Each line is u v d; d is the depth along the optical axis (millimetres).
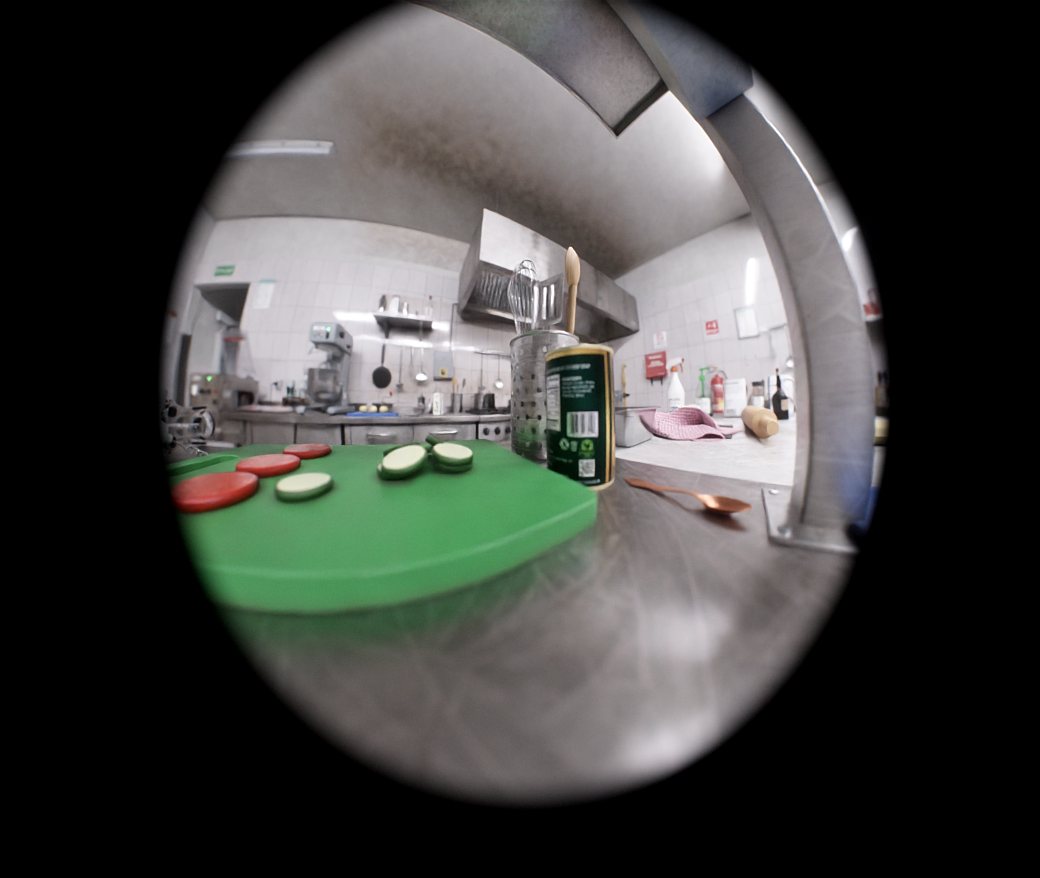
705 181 971
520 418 281
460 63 455
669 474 171
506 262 1351
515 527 85
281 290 1017
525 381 277
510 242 1380
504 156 1134
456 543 71
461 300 1810
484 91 644
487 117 819
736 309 1353
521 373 283
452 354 1937
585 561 79
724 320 1493
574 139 974
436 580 58
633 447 305
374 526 71
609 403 171
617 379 2856
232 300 895
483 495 119
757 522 64
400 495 107
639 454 259
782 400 329
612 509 125
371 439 1032
